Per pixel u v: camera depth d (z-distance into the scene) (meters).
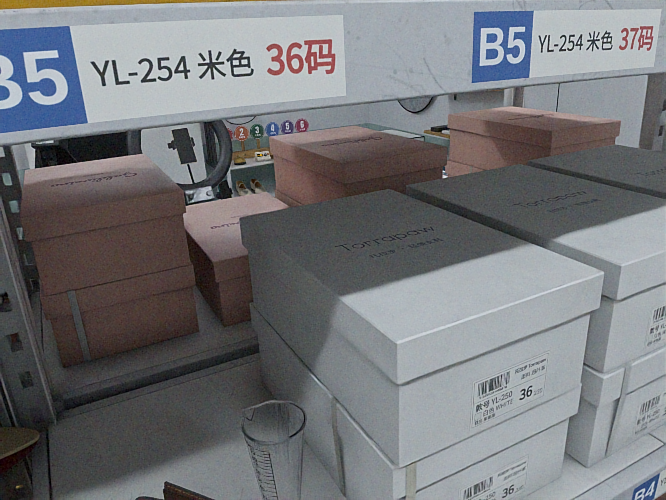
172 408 0.652
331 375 0.475
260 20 0.220
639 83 2.363
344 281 0.441
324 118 4.245
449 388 0.395
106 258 0.723
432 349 0.368
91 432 0.616
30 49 0.187
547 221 0.553
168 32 0.206
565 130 1.043
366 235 0.539
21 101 0.190
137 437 0.605
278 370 0.622
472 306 0.391
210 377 0.709
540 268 0.447
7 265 0.580
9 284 0.587
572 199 0.619
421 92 0.267
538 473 0.501
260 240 0.558
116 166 0.905
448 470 0.429
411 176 0.917
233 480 0.540
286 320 0.552
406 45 0.255
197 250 0.870
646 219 0.545
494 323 0.390
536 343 0.427
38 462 0.576
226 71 0.220
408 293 0.416
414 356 0.362
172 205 0.738
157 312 0.782
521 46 0.287
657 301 0.497
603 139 1.109
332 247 0.513
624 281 0.454
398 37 0.252
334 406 0.475
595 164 0.768
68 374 0.728
